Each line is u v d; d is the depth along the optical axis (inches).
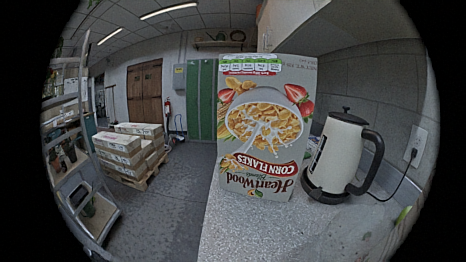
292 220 7.62
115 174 38.53
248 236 6.50
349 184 7.64
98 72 84.26
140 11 39.36
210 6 57.10
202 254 4.66
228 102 8.97
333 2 5.86
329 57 21.03
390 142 7.69
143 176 45.64
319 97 26.95
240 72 8.14
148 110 109.70
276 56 7.14
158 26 69.49
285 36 19.71
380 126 9.91
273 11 24.13
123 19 37.11
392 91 7.01
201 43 87.83
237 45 95.16
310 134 29.50
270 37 29.67
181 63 99.12
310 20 11.45
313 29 13.60
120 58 86.92
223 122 9.51
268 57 7.31
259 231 6.92
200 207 41.52
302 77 6.98
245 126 9.04
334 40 14.42
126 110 106.40
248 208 9.25
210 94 92.29
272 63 7.35
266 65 7.50
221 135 9.86
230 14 69.23
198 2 50.16
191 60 83.69
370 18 4.27
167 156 69.96
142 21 52.48
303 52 25.51
